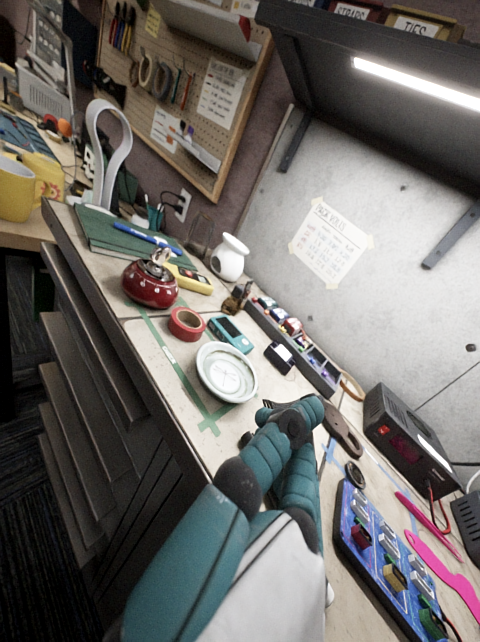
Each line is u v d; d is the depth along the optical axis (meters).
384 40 0.301
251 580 0.058
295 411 0.100
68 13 1.018
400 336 0.508
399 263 0.492
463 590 0.253
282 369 0.378
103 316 0.260
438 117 0.347
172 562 0.058
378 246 0.512
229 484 0.074
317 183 0.574
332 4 0.355
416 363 0.496
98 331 0.283
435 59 0.274
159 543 0.297
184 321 0.323
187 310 0.314
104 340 0.278
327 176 0.558
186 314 0.316
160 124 0.889
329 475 0.265
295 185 0.609
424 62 0.280
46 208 0.338
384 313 0.521
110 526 0.417
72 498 0.451
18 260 1.288
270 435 0.090
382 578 0.191
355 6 0.336
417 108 0.359
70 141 1.098
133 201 1.003
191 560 0.058
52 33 1.092
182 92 0.797
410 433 0.362
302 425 0.098
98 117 1.223
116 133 1.134
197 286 0.406
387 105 0.395
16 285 1.173
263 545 0.065
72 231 0.322
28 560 0.592
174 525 0.266
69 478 0.470
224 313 0.422
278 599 0.057
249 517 0.072
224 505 0.069
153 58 0.865
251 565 0.061
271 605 0.055
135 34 0.912
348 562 0.197
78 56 1.112
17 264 1.276
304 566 0.064
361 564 0.190
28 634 0.520
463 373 0.451
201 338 0.317
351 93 0.431
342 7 0.345
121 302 0.272
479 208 0.402
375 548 0.210
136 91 0.955
